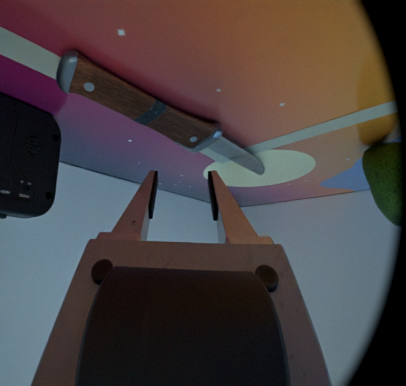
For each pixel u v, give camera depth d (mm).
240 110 183
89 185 352
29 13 105
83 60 129
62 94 172
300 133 211
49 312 287
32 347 266
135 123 211
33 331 270
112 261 62
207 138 201
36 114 186
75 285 56
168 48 128
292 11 99
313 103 165
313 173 321
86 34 120
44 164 188
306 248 471
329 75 135
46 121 192
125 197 397
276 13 101
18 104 175
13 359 247
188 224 510
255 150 256
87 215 344
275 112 182
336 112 172
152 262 61
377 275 354
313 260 456
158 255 63
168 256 62
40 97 175
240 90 159
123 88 150
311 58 124
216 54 130
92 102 181
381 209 188
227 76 147
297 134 213
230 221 95
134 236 87
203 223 550
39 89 165
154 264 60
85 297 54
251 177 356
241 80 149
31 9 103
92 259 63
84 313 50
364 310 361
